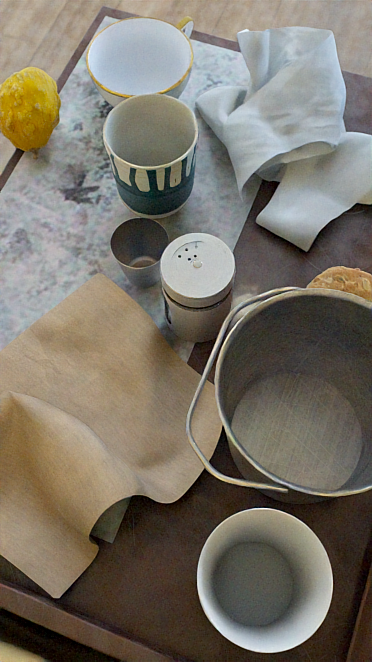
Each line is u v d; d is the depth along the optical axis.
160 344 0.553
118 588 0.490
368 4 1.901
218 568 0.421
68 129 0.664
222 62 0.696
